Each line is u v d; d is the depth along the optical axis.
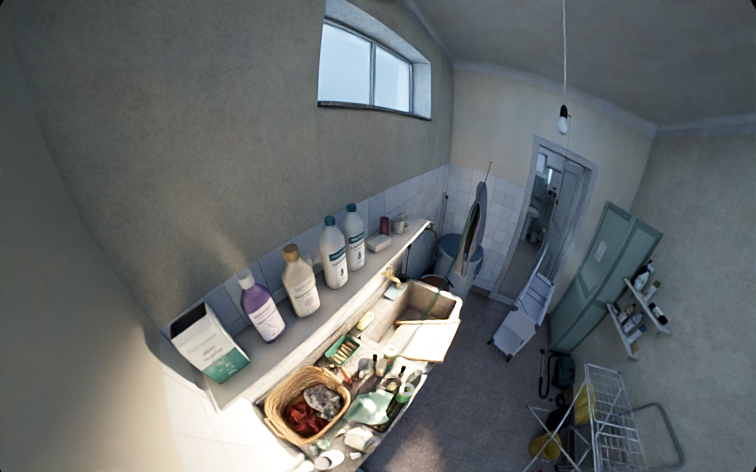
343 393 0.671
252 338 0.481
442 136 1.644
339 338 1.050
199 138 0.247
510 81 1.151
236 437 0.200
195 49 0.120
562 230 1.620
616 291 0.657
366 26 0.544
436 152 1.603
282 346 0.485
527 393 1.055
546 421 0.675
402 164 1.134
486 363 1.561
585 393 0.383
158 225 0.205
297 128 0.498
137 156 0.117
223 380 0.306
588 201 1.056
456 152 1.986
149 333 0.154
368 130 0.780
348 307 1.099
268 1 0.163
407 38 0.702
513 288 2.516
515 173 1.639
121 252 0.116
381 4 0.432
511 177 1.691
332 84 0.697
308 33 0.326
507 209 1.869
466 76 1.432
